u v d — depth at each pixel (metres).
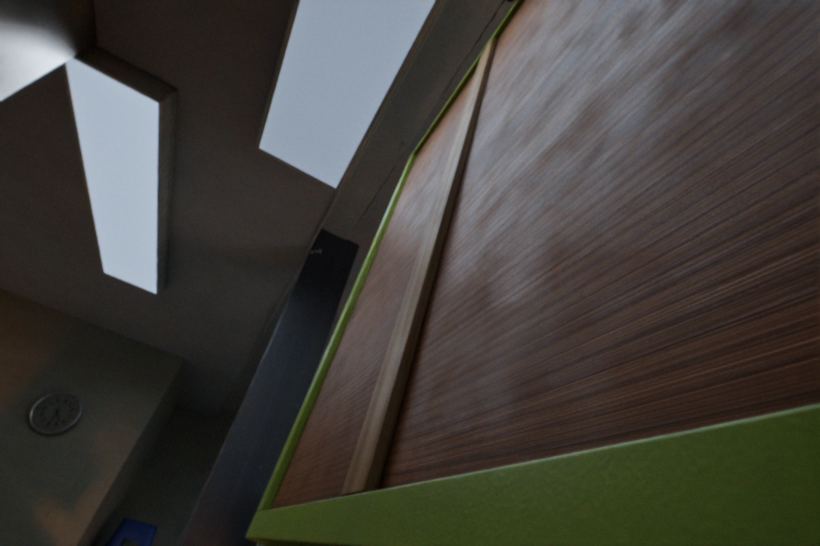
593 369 0.141
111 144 1.281
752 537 0.072
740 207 0.120
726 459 0.082
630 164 0.181
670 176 0.154
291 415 1.249
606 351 0.139
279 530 0.360
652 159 0.169
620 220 0.168
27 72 0.920
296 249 1.642
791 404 0.085
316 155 1.162
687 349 0.113
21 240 2.019
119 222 1.602
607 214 0.178
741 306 0.105
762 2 0.155
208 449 3.832
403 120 1.236
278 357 1.323
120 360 2.661
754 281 0.106
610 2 0.310
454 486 0.162
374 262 0.729
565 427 0.139
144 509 3.391
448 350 0.257
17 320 2.504
